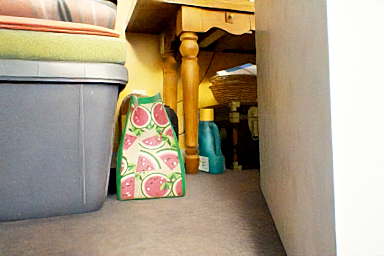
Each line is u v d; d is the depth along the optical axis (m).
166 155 0.898
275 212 0.607
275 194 0.597
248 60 1.889
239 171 1.351
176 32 1.387
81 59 0.699
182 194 0.891
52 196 0.710
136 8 1.300
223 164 1.320
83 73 0.684
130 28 1.566
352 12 0.234
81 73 0.683
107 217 0.714
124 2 1.643
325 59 0.243
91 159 0.730
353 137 0.232
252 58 1.899
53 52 0.673
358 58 0.232
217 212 0.730
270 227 0.616
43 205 0.706
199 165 1.380
